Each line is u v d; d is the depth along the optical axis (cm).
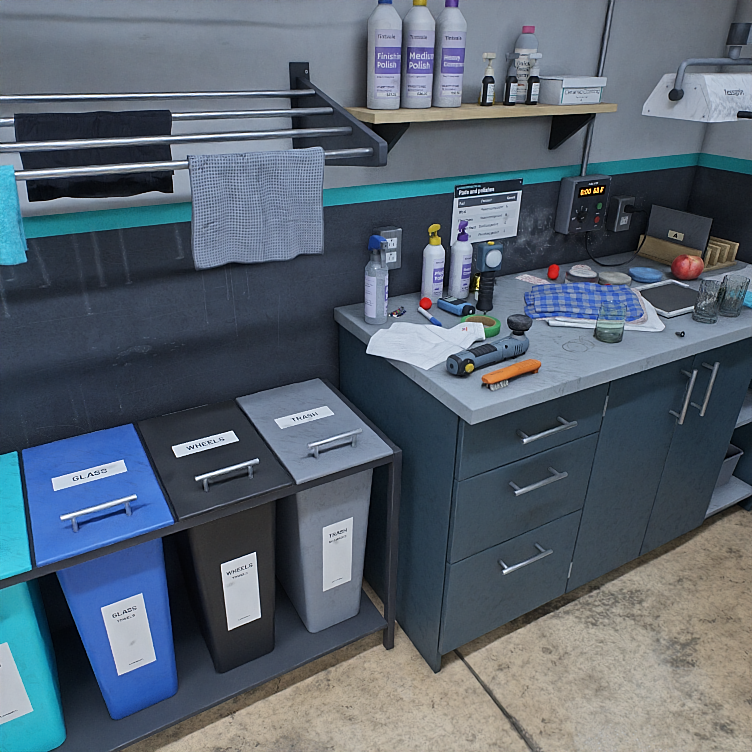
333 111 136.2
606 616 196.7
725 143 223.3
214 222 114.7
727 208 227.7
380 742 160.1
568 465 164.0
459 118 155.9
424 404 149.6
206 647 170.7
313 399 171.2
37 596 144.9
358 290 182.5
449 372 145.8
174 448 149.5
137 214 144.0
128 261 147.3
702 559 219.4
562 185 203.5
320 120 142.4
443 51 154.1
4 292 137.1
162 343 159.7
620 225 219.9
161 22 130.8
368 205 172.6
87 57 127.0
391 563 168.5
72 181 116.6
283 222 120.9
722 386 187.1
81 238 140.3
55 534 123.0
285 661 167.2
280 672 164.4
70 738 148.2
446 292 193.3
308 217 123.9
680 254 216.0
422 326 163.1
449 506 149.9
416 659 181.8
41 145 104.9
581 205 204.6
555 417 152.5
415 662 180.9
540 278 206.3
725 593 205.9
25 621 125.9
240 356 172.3
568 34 181.9
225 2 135.1
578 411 156.2
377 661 181.0
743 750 159.9
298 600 175.8
